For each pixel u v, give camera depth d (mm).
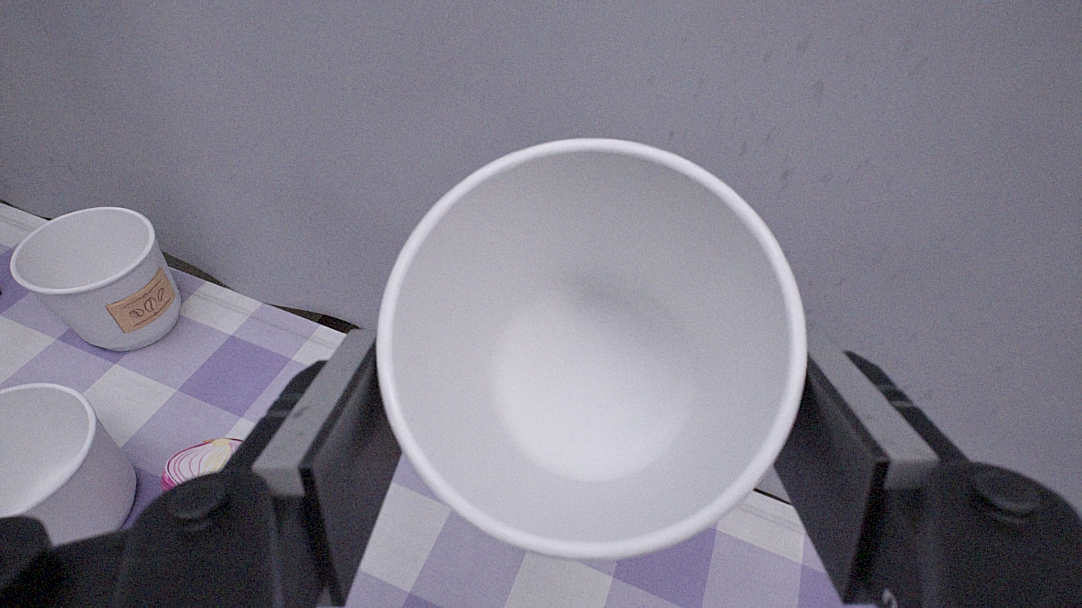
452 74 209
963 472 61
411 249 91
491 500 88
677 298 128
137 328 320
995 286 183
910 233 182
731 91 177
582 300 143
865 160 175
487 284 119
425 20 197
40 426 265
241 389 325
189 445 302
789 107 174
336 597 74
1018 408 213
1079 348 188
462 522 287
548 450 134
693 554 285
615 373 138
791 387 81
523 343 141
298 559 66
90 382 321
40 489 276
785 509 304
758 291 92
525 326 142
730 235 94
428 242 93
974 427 226
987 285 184
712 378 119
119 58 259
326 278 334
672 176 93
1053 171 156
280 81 242
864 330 214
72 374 324
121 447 299
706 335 121
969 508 56
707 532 293
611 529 85
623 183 100
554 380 139
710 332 119
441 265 100
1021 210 165
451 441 97
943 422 229
